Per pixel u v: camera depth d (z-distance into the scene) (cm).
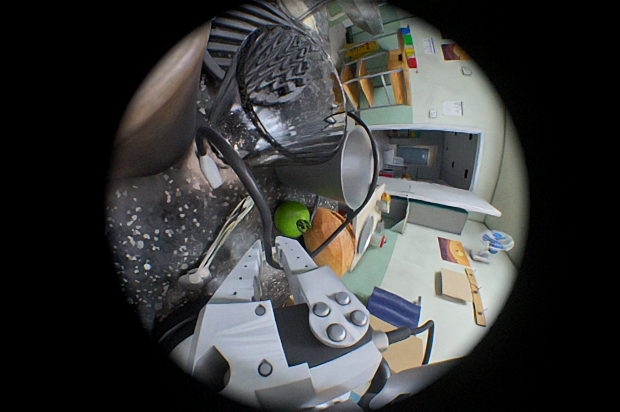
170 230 7.2
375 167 12.6
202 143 6.2
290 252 8.4
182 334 5.6
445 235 109.6
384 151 405.6
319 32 13.0
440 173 374.0
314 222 17.3
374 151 12.3
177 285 7.5
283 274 19.3
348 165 14.9
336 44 122.2
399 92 99.4
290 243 9.5
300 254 8.2
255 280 6.1
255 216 14.0
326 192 10.9
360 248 91.5
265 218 6.8
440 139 339.6
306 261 7.6
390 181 175.4
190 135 6.0
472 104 80.8
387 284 74.0
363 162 13.7
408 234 123.8
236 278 5.6
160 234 6.5
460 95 86.8
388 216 162.6
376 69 142.5
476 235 94.7
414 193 115.4
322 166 9.6
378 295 59.8
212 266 10.5
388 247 109.8
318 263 17.2
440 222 117.8
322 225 17.0
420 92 121.0
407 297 61.4
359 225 77.2
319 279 5.2
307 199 20.5
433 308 49.0
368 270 88.6
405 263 88.2
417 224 138.3
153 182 5.8
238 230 12.6
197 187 8.7
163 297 6.3
